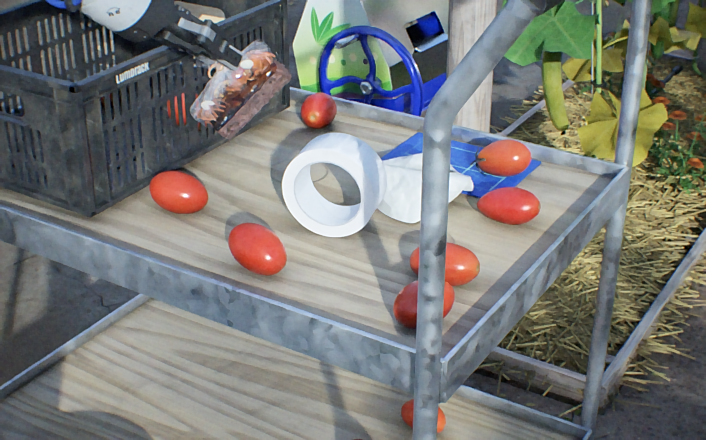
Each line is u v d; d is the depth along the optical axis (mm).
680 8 4127
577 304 2128
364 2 2852
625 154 1340
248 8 1487
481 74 812
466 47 1772
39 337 2138
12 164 1358
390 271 1152
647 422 1897
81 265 1205
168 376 1691
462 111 1827
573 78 2718
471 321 1067
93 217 1261
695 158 2610
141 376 1690
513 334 2050
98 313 2218
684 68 3334
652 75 2973
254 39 1505
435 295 925
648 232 2398
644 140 2240
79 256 1200
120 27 1086
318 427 1581
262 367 1713
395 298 1049
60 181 1256
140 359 1731
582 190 1323
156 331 1802
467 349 1012
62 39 1515
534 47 2185
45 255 1235
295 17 3991
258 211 1274
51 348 2105
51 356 1709
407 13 2976
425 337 947
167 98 1314
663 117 2260
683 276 2225
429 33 3065
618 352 1983
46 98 1195
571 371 1931
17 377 1654
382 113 1507
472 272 1101
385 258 1176
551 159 1393
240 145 1442
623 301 2151
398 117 1495
